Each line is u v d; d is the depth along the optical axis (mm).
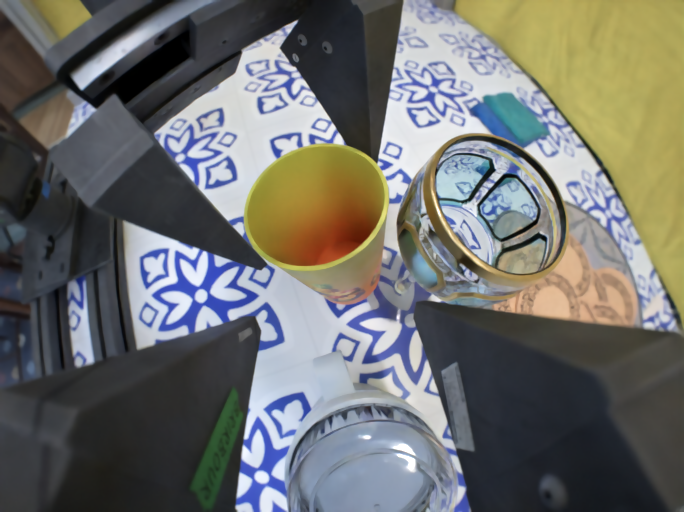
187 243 89
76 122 388
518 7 384
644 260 316
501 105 372
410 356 273
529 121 365
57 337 240
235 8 57
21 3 208
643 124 275
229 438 67
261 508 213
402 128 371
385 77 107
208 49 72
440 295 125
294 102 385
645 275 307
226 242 105
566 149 382
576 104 377
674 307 327
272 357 269
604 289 261
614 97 302
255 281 295
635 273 308
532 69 442
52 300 246
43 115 1583
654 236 300
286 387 260
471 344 63
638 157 303
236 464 67
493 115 371
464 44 471
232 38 76
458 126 379
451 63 439
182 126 370
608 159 366
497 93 416
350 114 129
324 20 88
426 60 437
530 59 430
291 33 108
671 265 282
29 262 244
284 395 257
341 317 285
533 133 357
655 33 194
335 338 278
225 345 78
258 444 238
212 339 70
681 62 182
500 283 94
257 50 437
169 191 71
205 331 82
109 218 267
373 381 264
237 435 73
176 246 306
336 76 113
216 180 337
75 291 281
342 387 177
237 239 109
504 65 455
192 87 95
